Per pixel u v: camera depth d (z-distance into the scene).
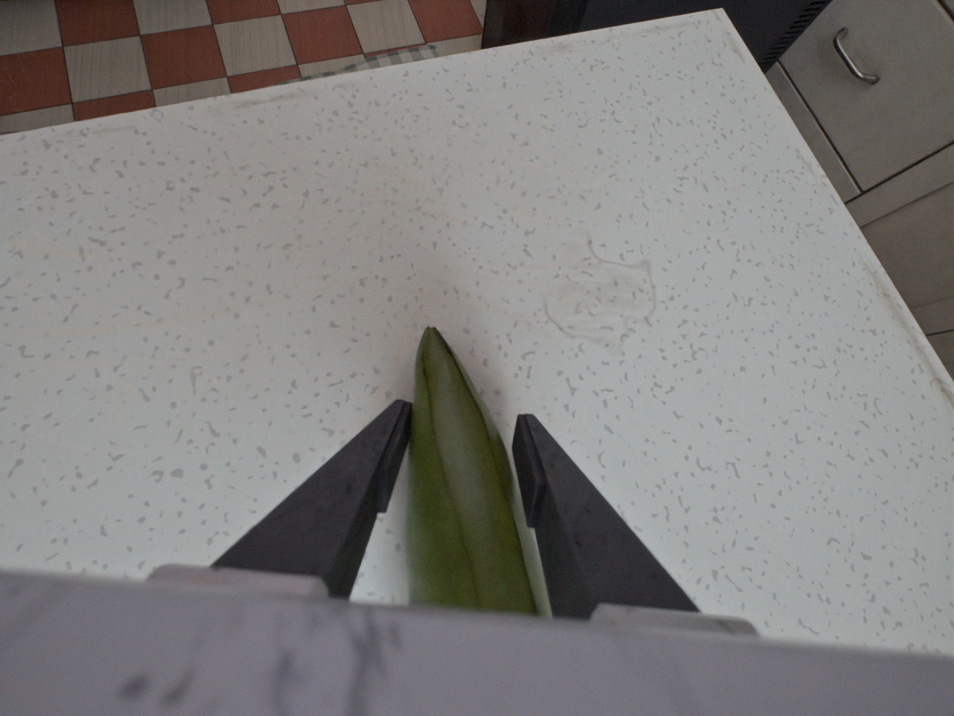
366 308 0.119
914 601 0.117
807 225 0.146
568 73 0.152
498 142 0.140
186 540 0.100
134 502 0.100
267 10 1.073
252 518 0.102
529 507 0.076
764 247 0.142
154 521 0.100
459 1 1.158
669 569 0.111
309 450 0.108
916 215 0.627
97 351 0.108
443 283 0.124
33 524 0.097
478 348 0.120
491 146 0.139
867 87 0.633
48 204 0.117
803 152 0.155
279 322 0.115
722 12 0.171
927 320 0.653
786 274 0.140
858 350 0.135
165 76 0.988
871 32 0.608
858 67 0.636
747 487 0.120
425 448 0.087
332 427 0.110
